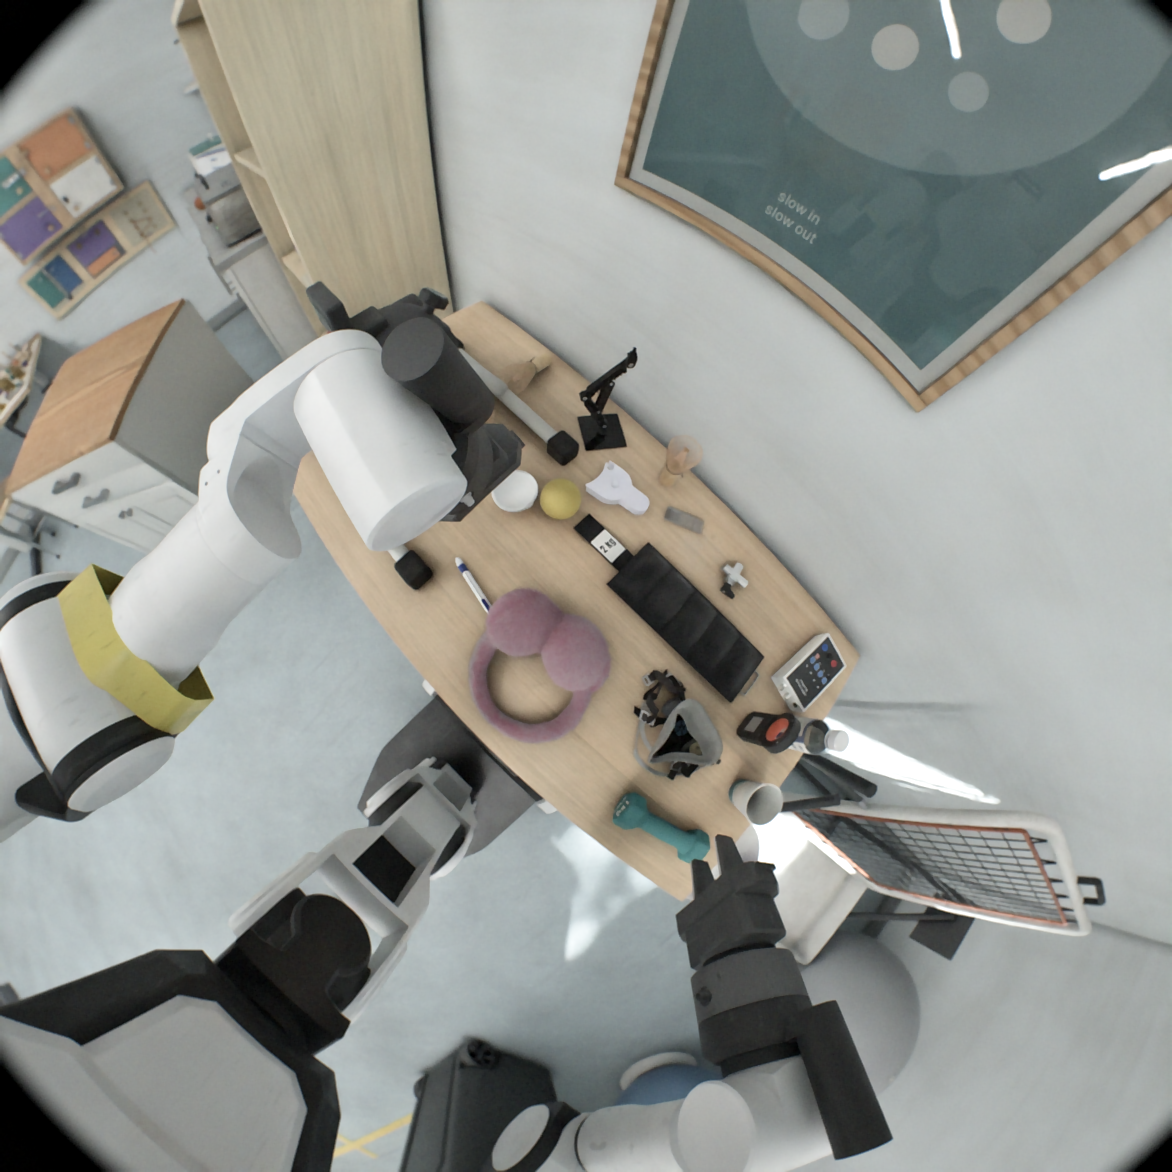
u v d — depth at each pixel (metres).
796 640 0.667
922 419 0.328
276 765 0.947
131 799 0.657
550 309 0.645
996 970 0.538
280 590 1.114
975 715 0.521
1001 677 0.428
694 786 0.562
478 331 0.709
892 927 1.082
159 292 0.802
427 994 0.807
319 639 1.113
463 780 0.887
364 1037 0.648
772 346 0.413
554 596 0.598
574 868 1.097
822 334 0.351
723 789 0.569
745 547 0.694
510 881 1.039
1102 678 0.257
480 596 0.564
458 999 0.829
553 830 1.124
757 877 0.237
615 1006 0.932
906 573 0.492
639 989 0.974
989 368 0.229
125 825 0.602
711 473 0.697
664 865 0.516
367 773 1.037
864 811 0.565
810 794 1.332
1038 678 0.361
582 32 0.162
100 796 0.064
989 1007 0.439
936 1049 0.442
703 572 0.662
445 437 0.192
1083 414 0.171
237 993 0.090
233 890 0.724
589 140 0.301
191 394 0.681
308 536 1.189
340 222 0.423
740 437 0.577
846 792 1.329
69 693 0.061
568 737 0.546
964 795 0.684
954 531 0.381
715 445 0.634
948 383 0.265
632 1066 0.822
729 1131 0.061
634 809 0.485
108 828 0.551
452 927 0.935
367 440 0.142
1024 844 0.550
